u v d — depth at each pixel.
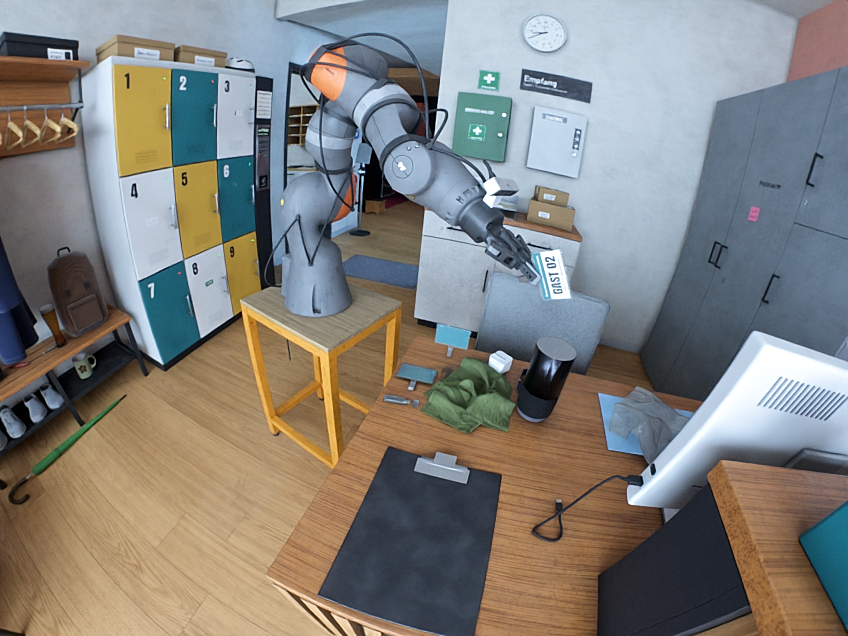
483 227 0.553
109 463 1.031
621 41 1.434
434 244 2.127
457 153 2.058
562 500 0.517
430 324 2.465
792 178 0.782
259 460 1.296
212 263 1.864
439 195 0.569
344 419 1.603
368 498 0.506
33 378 0.864
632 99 1.606
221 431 1.391
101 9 0.810
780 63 1.022
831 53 0.692
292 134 4.152
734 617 0.135
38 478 0.806
